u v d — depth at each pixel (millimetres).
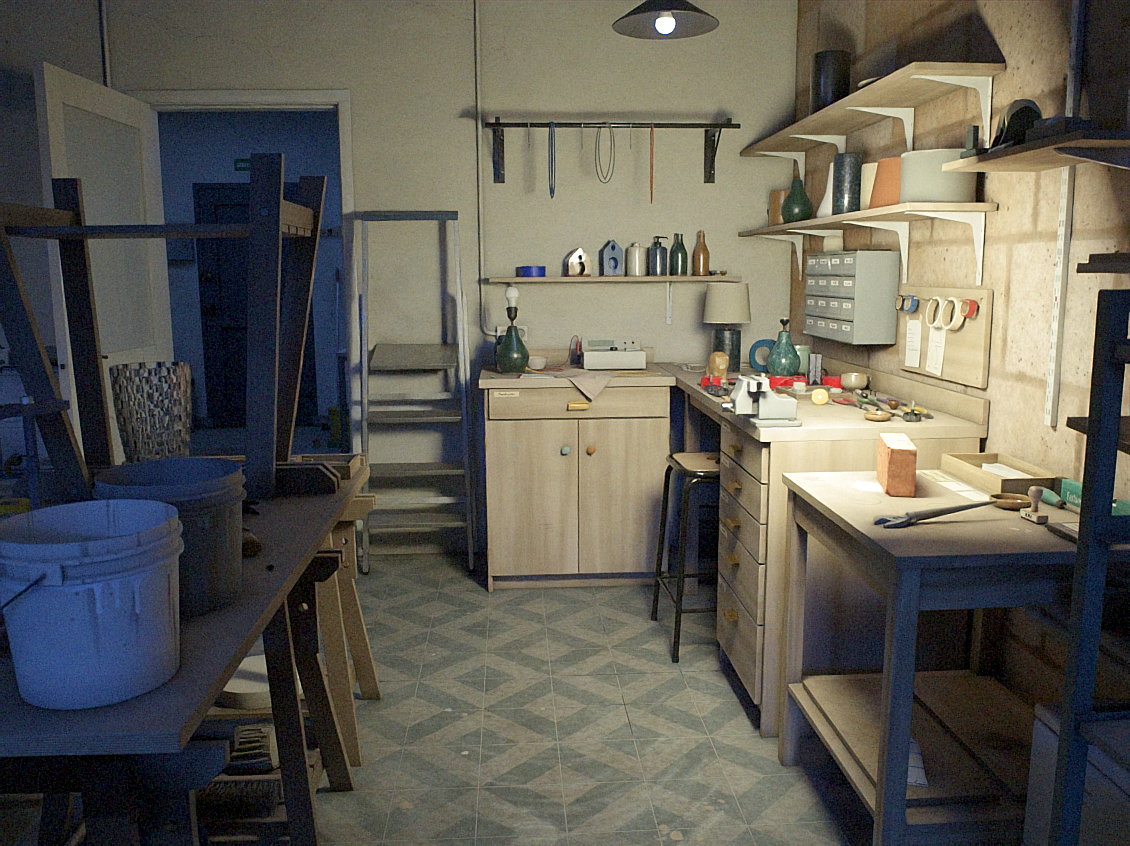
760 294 4286
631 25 3003
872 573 1845
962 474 2289
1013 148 1893
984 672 2457
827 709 2240
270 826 1997
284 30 3973
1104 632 1556
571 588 3880
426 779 2414
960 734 2108
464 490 4346
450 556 4329
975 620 2466
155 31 3940
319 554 2044
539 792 2350
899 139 3064
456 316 4215
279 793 2078
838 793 2331
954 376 2663
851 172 3111
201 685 1070
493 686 2961
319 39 3988
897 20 3053
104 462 2056
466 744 2594
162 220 4235
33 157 3990
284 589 1424
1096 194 2026
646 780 2403
